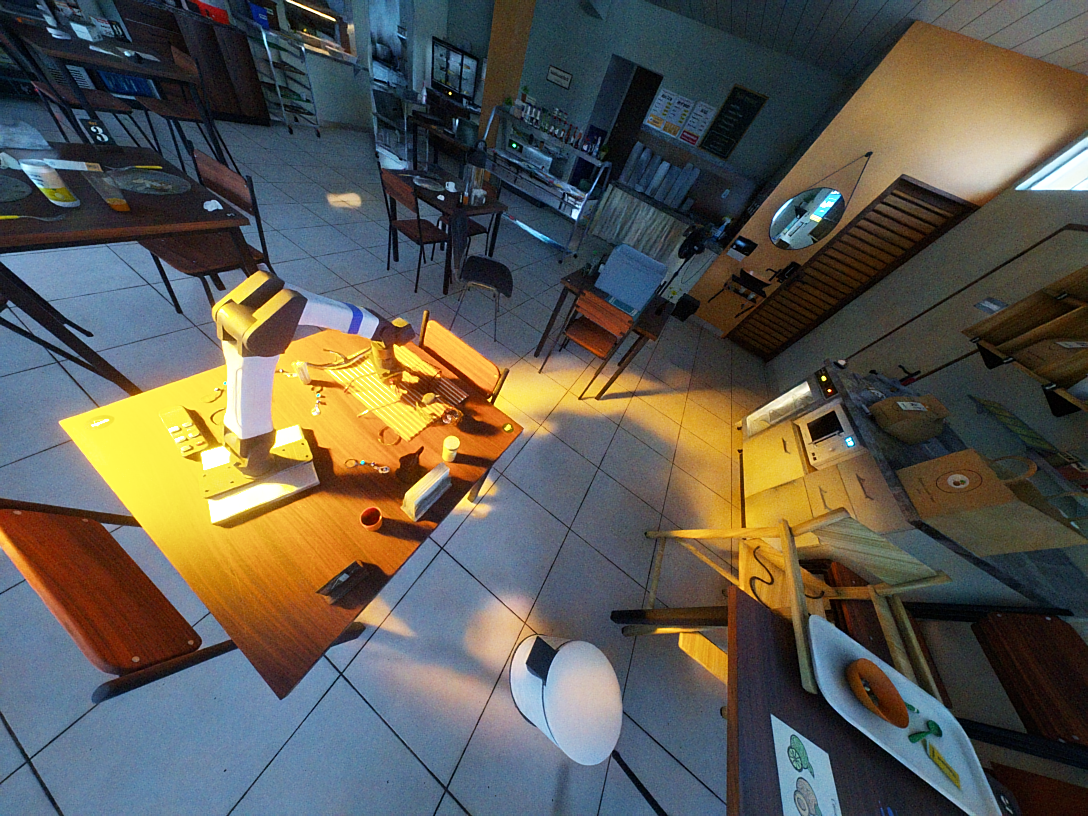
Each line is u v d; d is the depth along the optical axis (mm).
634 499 1826
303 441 692
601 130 5645
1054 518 973
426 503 677
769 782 573
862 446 1570
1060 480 1175
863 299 3136
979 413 1617
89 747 754
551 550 1457
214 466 611
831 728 671
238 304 437
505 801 907
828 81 3590
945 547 1104
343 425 778
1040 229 1975
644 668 1253
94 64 1893
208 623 953
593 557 1501
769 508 1767
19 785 697
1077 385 1208
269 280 446
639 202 4912
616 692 834
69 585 434
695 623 945
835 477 1525
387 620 1095
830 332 3271
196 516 564
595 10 4053
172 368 1455
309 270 2287
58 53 1764
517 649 1148
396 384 864
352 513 650
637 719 1135
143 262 1829
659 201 4955
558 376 2404
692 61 4082
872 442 1447
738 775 566
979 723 951
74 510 551
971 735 985
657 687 1224
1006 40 2068
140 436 619
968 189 2524
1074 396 1205
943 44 2246
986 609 1098
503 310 2811
